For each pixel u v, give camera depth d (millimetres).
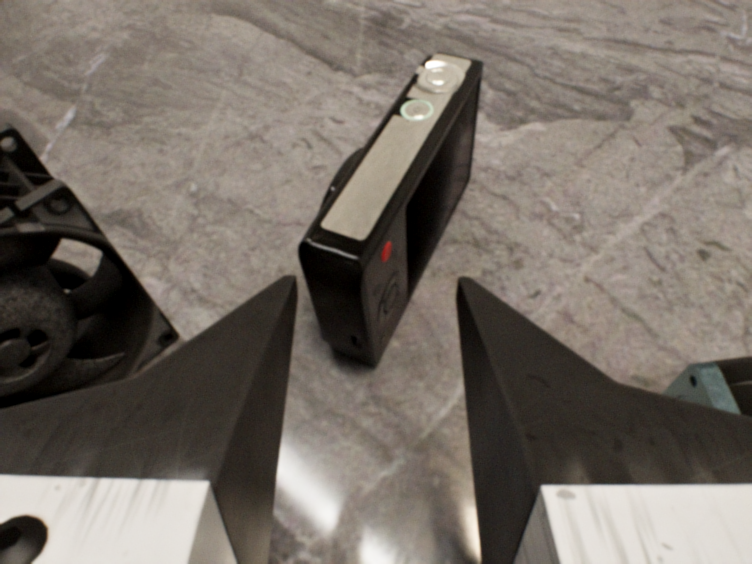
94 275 159
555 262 204
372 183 150
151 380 74
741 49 273
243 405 69
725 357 178
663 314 189
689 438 63
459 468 164
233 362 79
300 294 204
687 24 288
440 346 188
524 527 61
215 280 210
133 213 234
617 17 296
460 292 110
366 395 179
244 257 216
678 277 197
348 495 161
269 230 223
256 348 83
